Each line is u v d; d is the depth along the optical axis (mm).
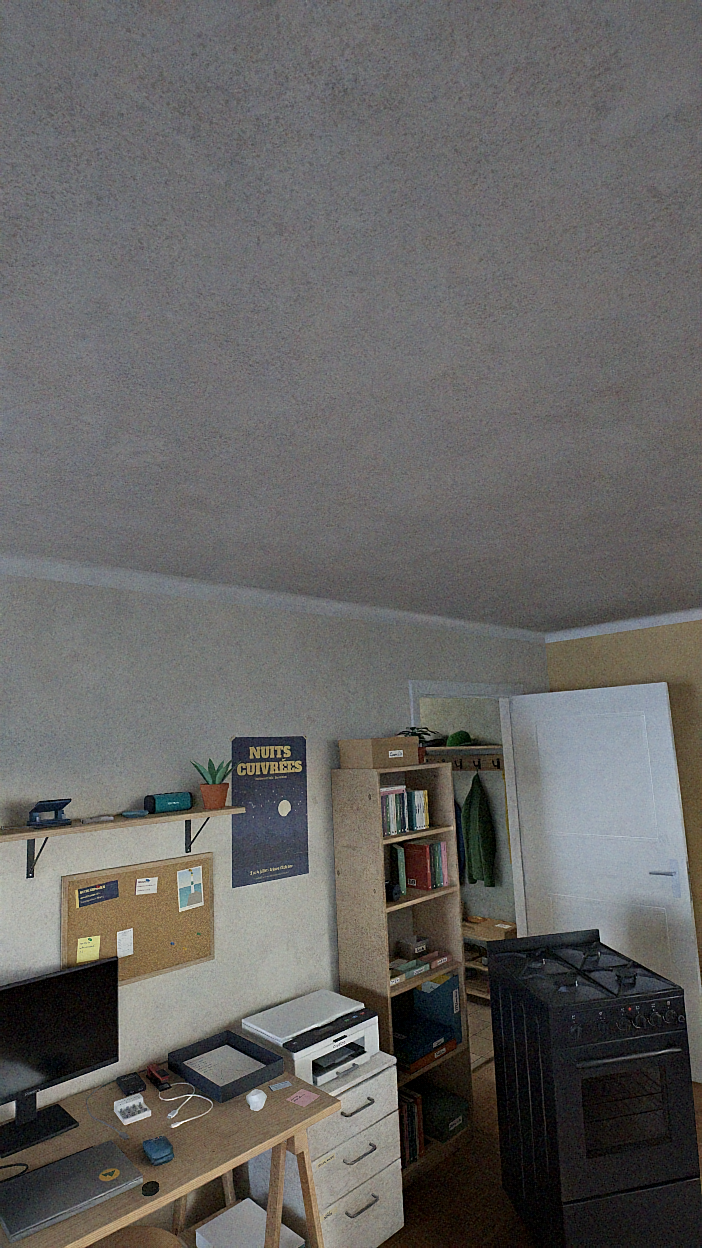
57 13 561
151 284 926
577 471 1688
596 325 1069
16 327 1003
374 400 1286
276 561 2415
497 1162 2675
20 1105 1823
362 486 1729
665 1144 2087
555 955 2611
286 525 2016
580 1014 2124
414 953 3044
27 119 662
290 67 625
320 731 3018
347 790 2916
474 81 647
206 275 915
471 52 617
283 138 704
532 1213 2223
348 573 2640
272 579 2681
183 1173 1606
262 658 2857
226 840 2589
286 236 849
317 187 773
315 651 3076
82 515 1843
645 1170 2061
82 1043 1937
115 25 575
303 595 3003
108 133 685
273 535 2108
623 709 3638
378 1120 2276
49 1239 1379
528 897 3983
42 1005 1877
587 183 780
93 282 915
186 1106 1923
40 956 2052
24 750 2125
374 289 962
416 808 3026
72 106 651
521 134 710
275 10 571
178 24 578
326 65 625
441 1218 2363
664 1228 2036
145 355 1098
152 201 780
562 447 1539
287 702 2913
